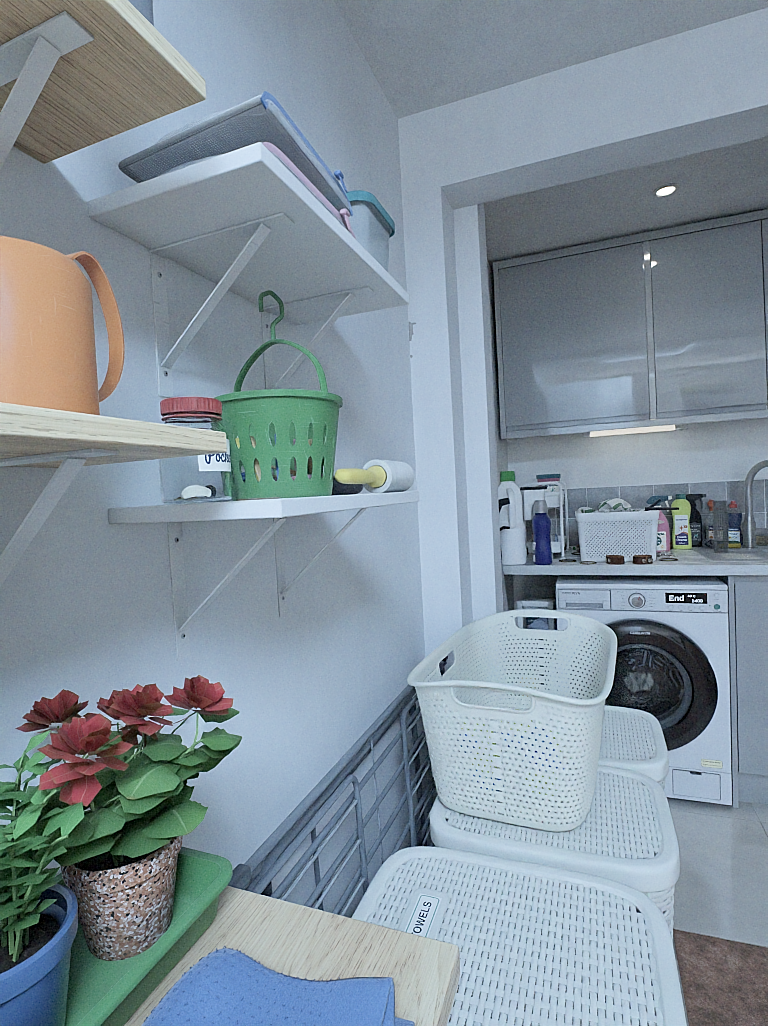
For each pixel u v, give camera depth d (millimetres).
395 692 1402
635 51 1363
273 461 771
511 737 963
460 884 862
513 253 2416
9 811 374
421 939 431
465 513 1705
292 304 864
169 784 403
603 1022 622
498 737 973
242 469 819
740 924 1464
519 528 2228
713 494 2508
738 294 2125
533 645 1469
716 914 1504
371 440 1310
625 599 2064
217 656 749
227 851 752
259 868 820
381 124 1461
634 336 2269
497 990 673
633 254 2253
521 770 967
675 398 2226
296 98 1017
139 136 646
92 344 409
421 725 1597
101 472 581
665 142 1403
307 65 1064
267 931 447
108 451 386
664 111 1348
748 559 2072
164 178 534
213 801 729
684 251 2184
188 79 433
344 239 663
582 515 2191
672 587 2002
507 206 2003
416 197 1591
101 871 404
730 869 1675
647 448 2605
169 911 447
